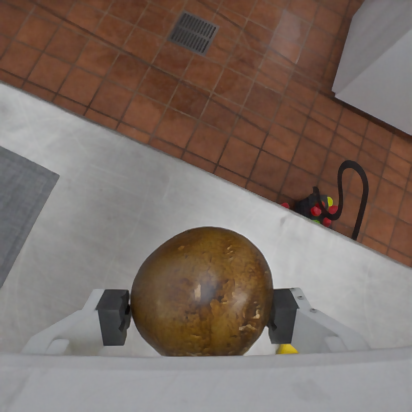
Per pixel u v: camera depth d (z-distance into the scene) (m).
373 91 1.265
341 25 1.540
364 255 0.423
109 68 1.330
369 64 1.145
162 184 0.393
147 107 1.335
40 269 0.360
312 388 0.068
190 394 0.067
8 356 0.076
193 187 0.398
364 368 0.073
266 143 1.397
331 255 0.416
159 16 1.394
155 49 1.372
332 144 1.448
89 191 0.379
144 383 0.069
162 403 0.064
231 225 0.400
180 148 1.336
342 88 1.342
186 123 1.353
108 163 0.386
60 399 0.064
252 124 1.398
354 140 1.469
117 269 0.373
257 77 1.430
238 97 1.403
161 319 0.105
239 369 0.074
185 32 1.401
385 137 1.499
